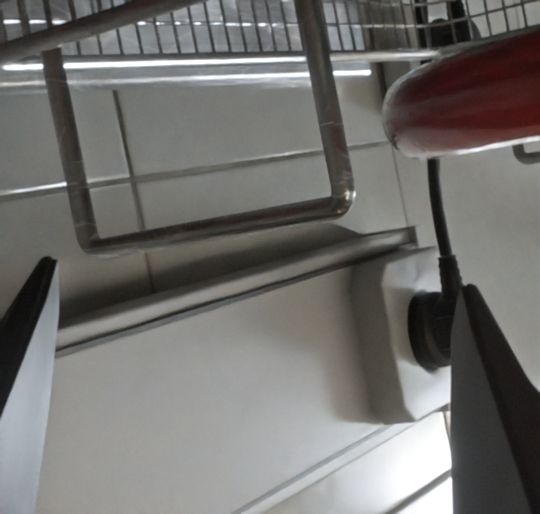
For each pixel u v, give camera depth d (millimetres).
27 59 330
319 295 588
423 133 151
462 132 144
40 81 475
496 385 198
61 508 427
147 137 551
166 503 474
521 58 134
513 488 183
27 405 201
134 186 541
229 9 592
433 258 654
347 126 706
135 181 542
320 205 262
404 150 162
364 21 742
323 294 591
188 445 490
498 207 874
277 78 622
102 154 524
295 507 609
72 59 344
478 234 839
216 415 508
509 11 945
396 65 742
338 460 587
